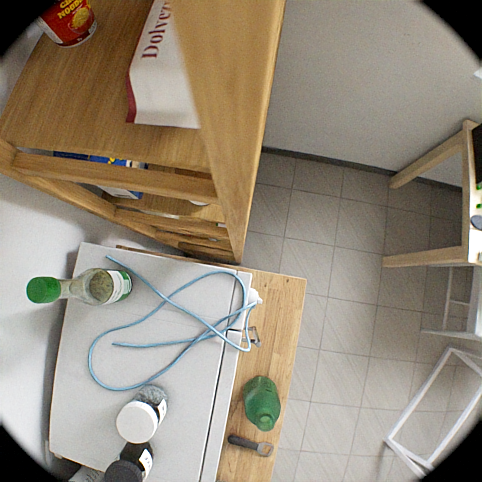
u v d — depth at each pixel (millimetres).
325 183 1743
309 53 926
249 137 139
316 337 1608
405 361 1582
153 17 240
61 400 468
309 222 1707
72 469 603
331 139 1483
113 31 307
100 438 458
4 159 288
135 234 862
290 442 1518
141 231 779
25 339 431
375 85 1008
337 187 1739
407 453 1465
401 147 1403
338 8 718
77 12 259
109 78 296
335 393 1559
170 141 284
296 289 763
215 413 469
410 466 1174
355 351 1594
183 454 455
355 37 811
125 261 506
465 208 988
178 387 473
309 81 1072
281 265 1669
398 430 1518
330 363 1585
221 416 468
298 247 1684
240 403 720
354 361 1586
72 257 547
